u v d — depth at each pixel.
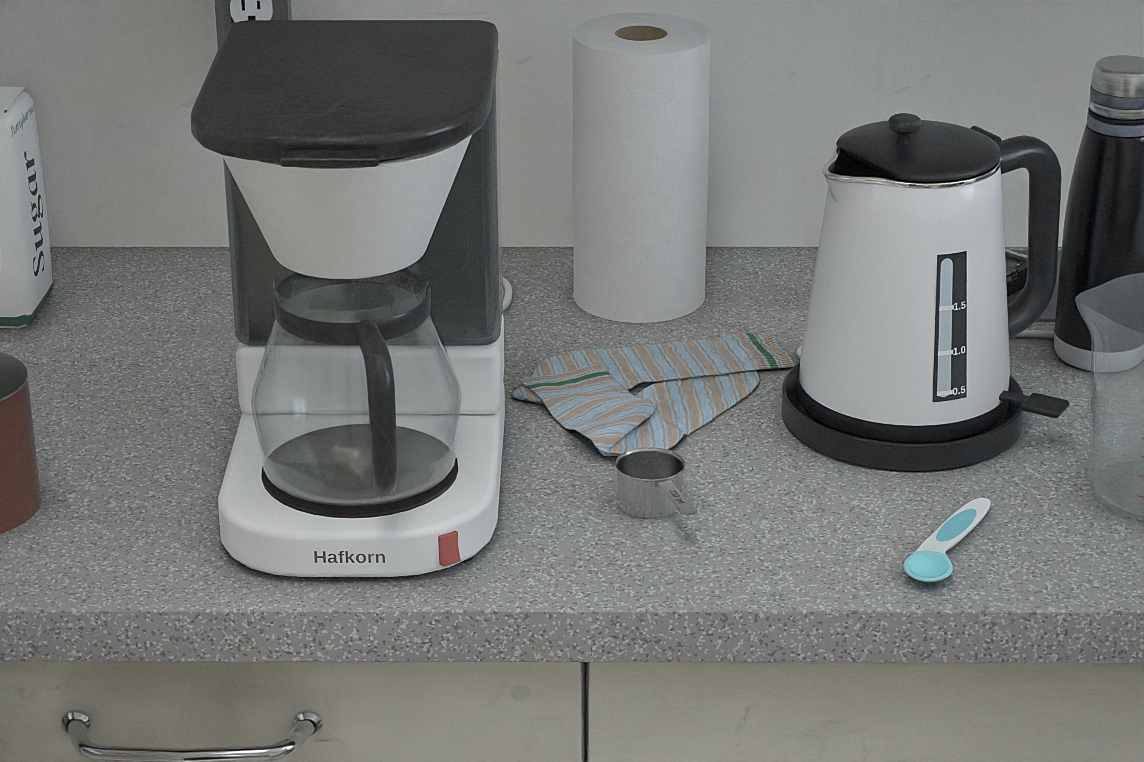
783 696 1.687
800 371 1.845
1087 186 1.878
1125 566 1.662
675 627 1.617
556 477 1.780
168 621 1.618
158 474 1.786
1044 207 1.844
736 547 1.687
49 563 1.670
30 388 1.915
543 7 2.076
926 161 1.732
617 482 1.731
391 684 1.685
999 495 1.753
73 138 2.130
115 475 1.785
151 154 2.136
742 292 2.079
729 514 1.729
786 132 2.123
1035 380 1.923
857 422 1.792
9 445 1.690
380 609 1.614
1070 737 1.700
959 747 1.704
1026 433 1.841
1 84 2.109
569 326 2.017
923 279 1.743
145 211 2.159
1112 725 1.695
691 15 2.079
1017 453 1.812
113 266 2.134
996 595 1.628
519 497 1.753
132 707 1.695
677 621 1.615
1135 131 1.853
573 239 2.048
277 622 1.618
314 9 2.078
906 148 1.752
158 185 2.148
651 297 2.014
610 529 1.710
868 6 2.074
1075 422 1.857
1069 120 2.117
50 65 2.102
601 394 1.882
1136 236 1.881
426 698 1.690
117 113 2.120
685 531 1.707
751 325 2.018
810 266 2.129
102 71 2.104
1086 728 1.697
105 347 1.983
